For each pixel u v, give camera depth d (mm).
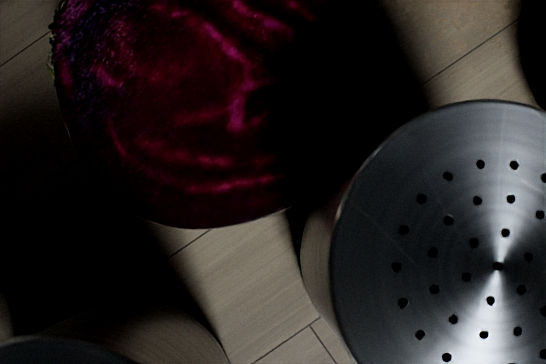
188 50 169
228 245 206
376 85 212
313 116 168
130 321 153
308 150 168
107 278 204
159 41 169
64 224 205
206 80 168
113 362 116
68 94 167
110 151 166
